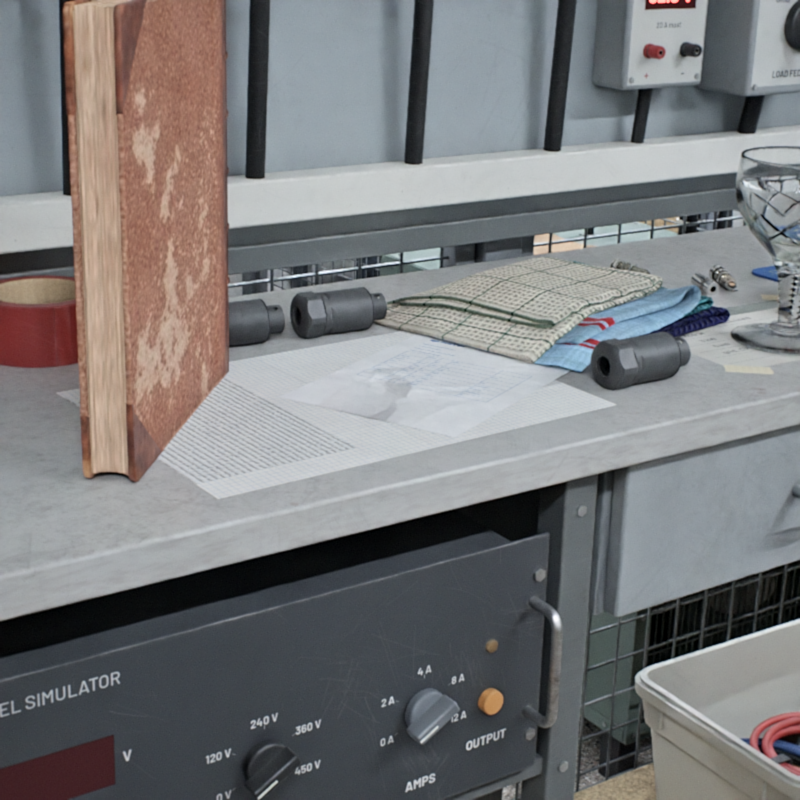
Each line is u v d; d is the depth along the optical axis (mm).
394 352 1219
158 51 922
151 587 971
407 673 1021
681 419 1088
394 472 972
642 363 1141
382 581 985
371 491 944
